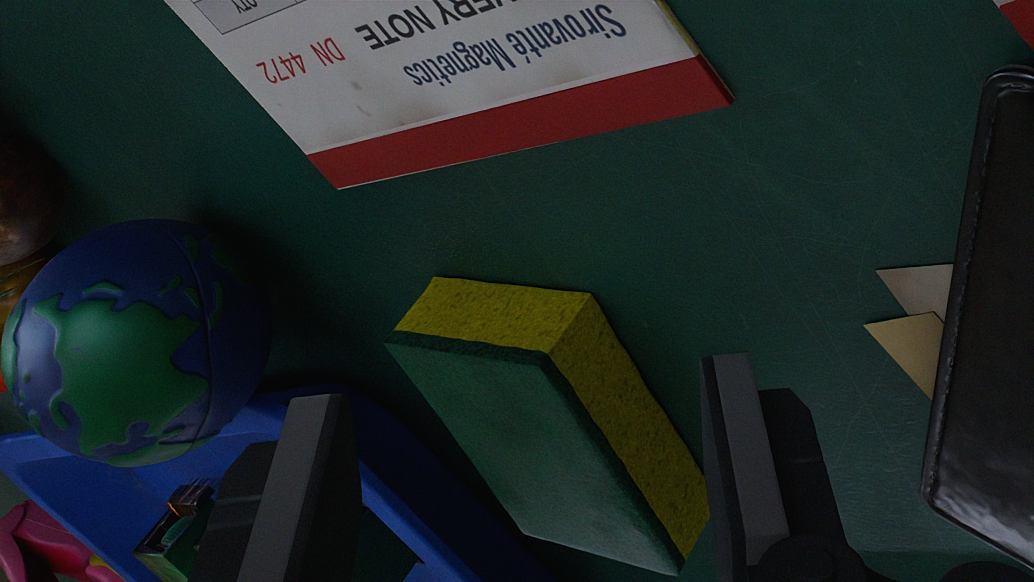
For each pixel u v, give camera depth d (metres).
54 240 0.503
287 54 0.330
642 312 0.330
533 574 0.464
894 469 0.318
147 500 0.657
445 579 0.433
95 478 0.649
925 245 0.260
